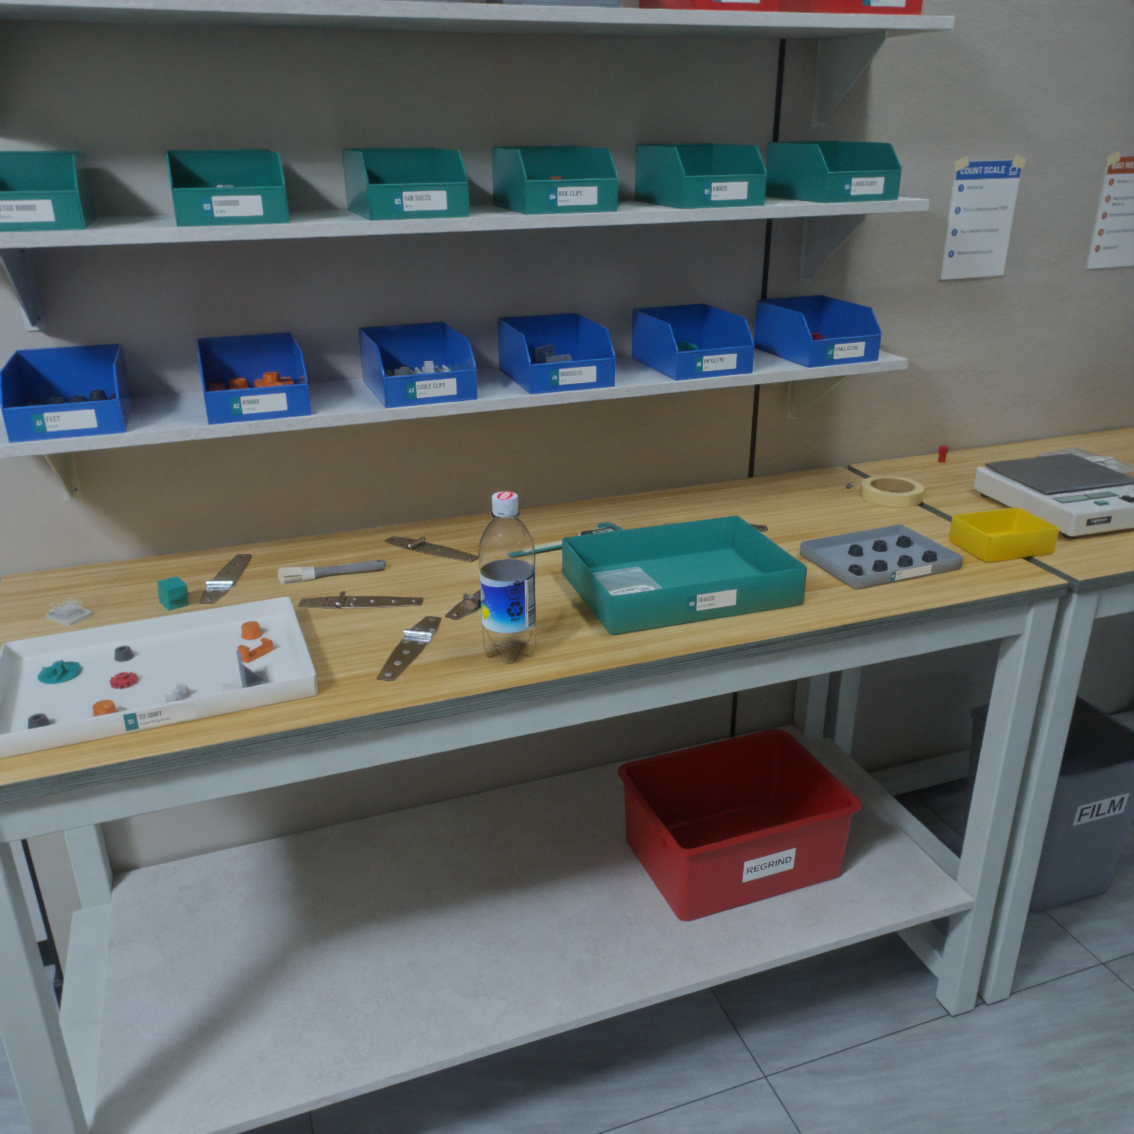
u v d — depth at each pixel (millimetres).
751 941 1662
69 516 1572
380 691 1240
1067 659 1594
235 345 1534
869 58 1596
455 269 1631
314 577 1538
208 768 1163
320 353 1608
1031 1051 1798
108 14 1250
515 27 1428
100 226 1297
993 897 1765
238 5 1218
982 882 1738
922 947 1920
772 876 1729
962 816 2396
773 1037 1825
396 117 1516
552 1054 1794
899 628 1455
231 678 1266
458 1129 1664
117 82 1382
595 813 1969
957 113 1835
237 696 1191
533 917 1714
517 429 1773
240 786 1186
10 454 1318
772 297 1847
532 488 1827
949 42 1777
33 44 1335
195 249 1491
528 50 1545
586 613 1433
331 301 1584
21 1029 1200
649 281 1753
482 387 1582
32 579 1552
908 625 1441
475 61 1525
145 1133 1359
